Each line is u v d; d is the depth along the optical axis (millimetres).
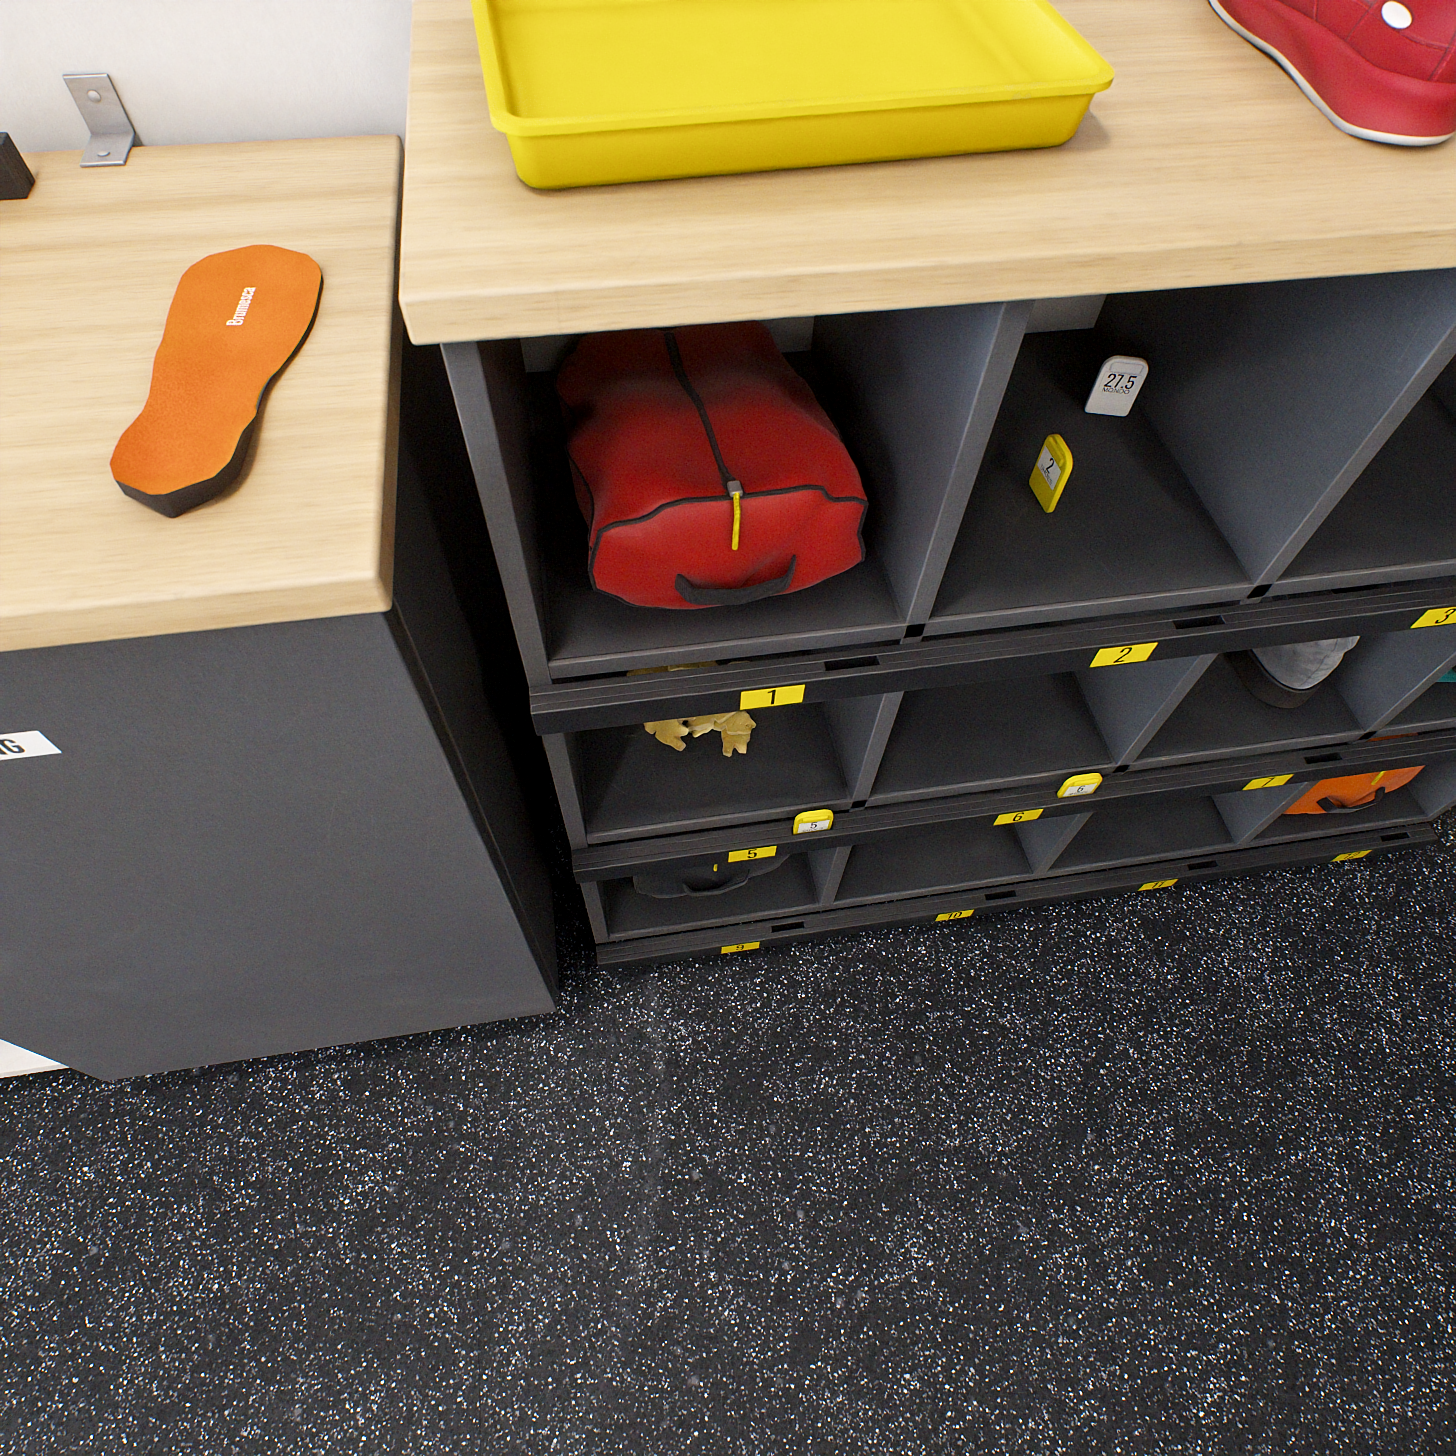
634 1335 1034
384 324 562
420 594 583
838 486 655
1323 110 514
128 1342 1019
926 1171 1133
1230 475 754
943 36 549
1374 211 459
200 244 603
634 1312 1046
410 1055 1192
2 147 605
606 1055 1199
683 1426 991
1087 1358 1033
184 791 599
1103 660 752
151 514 470
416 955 899
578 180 444
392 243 611
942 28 555
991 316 501
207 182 645
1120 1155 1149
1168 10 588
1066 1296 1065
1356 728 1016
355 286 582
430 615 607
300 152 671
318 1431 981
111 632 456
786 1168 1131
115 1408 987
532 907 972
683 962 1269
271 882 724
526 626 639
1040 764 980
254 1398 994
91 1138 1129
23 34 621
